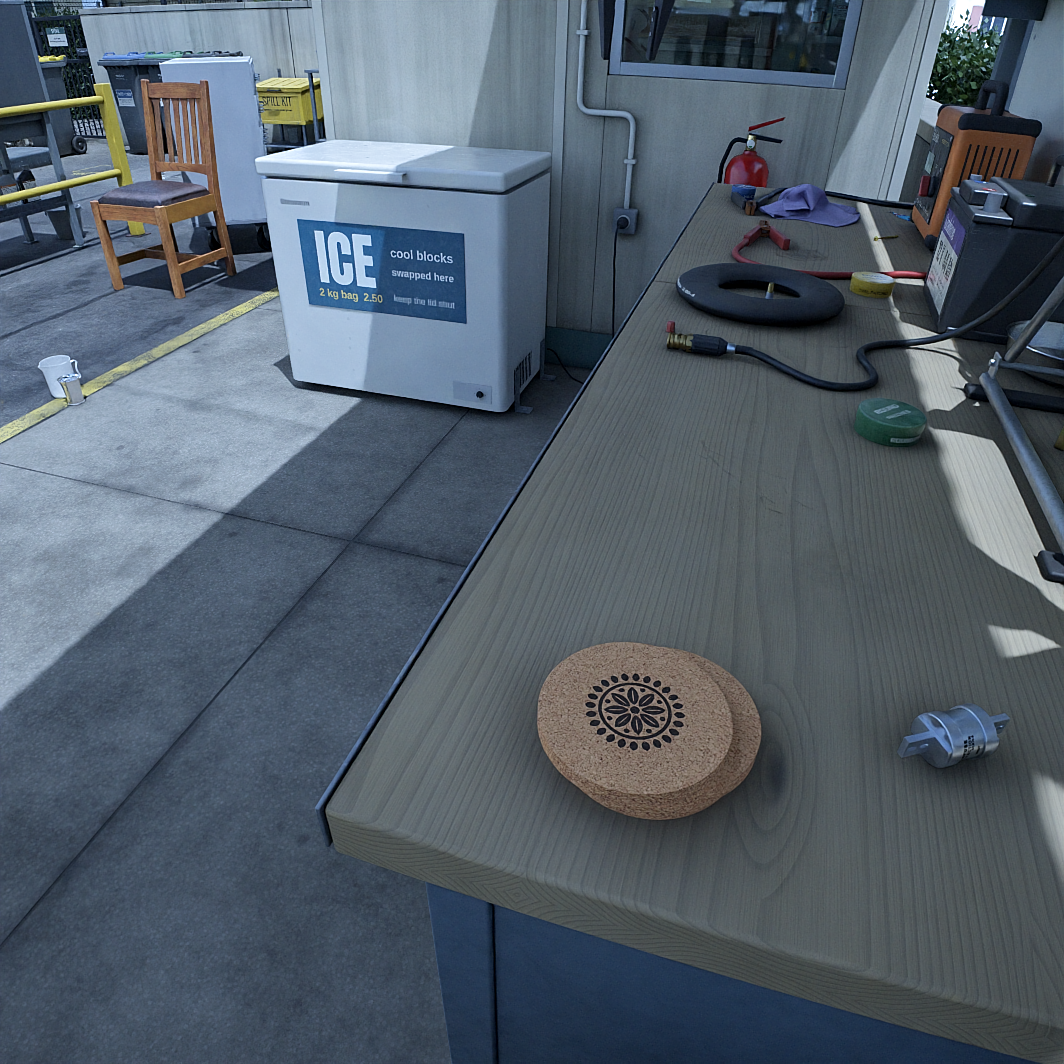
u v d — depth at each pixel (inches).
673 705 14.69
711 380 31.10
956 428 28.03
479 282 93.61
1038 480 23.37
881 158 92.59
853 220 58.66
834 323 37.77
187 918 45.81
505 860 13.10
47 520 82.03
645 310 38.50
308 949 44.58
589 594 19.31
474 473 92.65
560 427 27.32
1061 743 15.43
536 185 96.99
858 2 84.60
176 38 307.05
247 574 74.97
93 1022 40.39
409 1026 41.16
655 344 34.42
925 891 12.67
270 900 47.08
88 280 158.89
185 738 57.66
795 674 17.06
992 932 12.04
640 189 103.93
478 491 89.16
